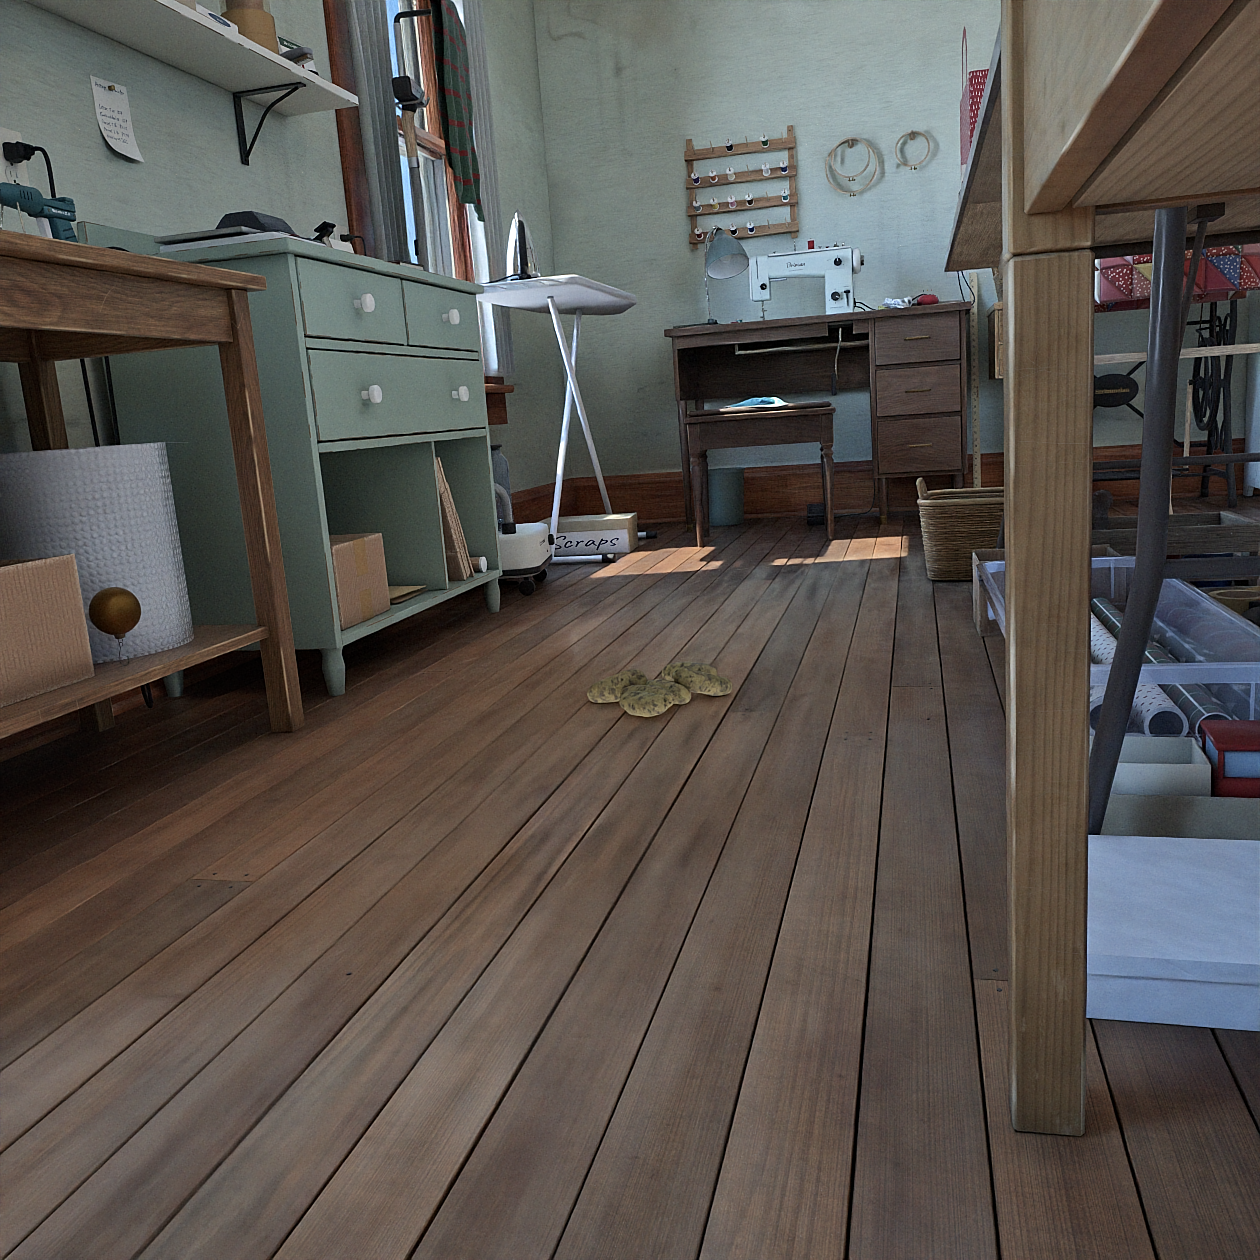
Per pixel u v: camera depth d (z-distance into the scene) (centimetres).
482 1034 87.9
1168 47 30.8
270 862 126.9
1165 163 48.4
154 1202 71.2
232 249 189.0
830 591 277.1
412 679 214.1
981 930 98.8
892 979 91.6
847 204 436.6
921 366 396.9
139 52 218.3
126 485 157.7
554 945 101.9
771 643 222.4
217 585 205.5
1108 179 51.3
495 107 406.5
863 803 131.6
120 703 205.5
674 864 118.0
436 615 284.6
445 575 251.7
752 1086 78.7
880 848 118.2
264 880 121.9
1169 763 117.0
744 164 442.8
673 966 96.9
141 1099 82.6
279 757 168.4
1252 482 407.1
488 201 377.1
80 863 130.9
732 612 258.7
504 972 97.6
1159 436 96.3
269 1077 84.2
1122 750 118.1
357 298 211.7
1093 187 53.1
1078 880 67.0
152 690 214.2
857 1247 63.1
